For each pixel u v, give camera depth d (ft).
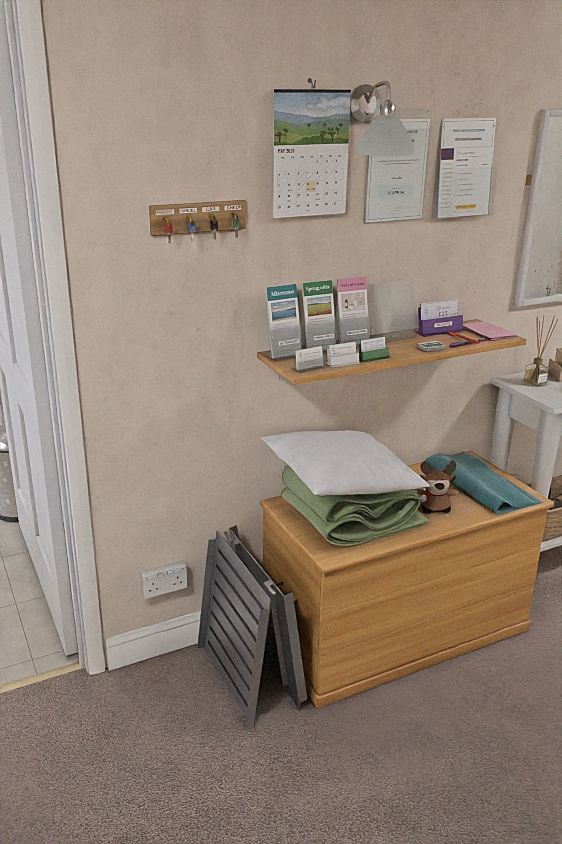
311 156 7.276
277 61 6.883
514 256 8.956
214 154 6.936
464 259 8.644
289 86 7.016
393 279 8.312
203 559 8.551
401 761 7.403
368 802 6.984
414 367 8.896
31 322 7.098
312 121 7.153
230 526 8.550
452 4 7.440
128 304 7.090
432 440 9.451
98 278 6.878
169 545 8.278
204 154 6.896
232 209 7.153
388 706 8.039
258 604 7.446
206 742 7.577
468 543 8.136
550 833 6.729
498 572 8.542
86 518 7.656
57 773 7.222
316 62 7.047
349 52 7.153
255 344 7.844
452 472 8.856
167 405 7.650
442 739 7.653
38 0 5.851
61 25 6.022
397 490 7.492
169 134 6.695
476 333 8.502
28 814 6.824
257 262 7.517
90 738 7.602
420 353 7.908
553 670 8.560
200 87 6.667
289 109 7.013
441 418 9.383
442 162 7.997
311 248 7.727
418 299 8.561
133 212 6.803
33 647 8.778
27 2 5.825
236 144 6.993
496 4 7.652
